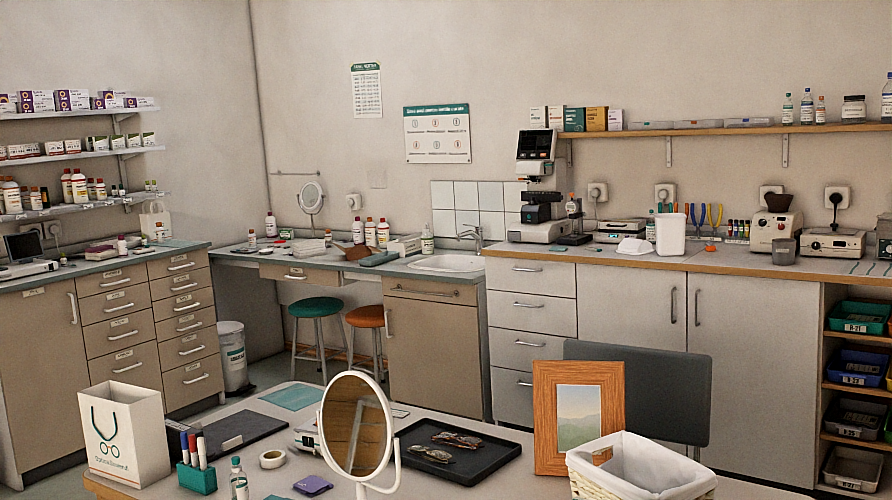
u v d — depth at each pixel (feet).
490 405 12.023
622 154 11.597
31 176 12.282
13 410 10.862
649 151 11.348
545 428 5.521
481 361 11.743
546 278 10.716
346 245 14.727
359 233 14.452
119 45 13.343
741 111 10.503
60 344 11.347
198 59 14.648
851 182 9.896
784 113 9.691
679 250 9.915
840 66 9.719
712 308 9.447
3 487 11.247
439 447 6.048
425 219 13.986
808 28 9.844
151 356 12.586
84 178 12.391
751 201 10.651
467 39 12.765
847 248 9.144
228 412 7.075
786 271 8.825
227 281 15.443
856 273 8.506
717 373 9.566
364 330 15.405
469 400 11.953
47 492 11.011
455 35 12.884
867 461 9.611
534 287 10.856
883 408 9.412
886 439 8.738
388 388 14.198
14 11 11.916
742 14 10.263
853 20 9.543
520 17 12.136
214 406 13.849
